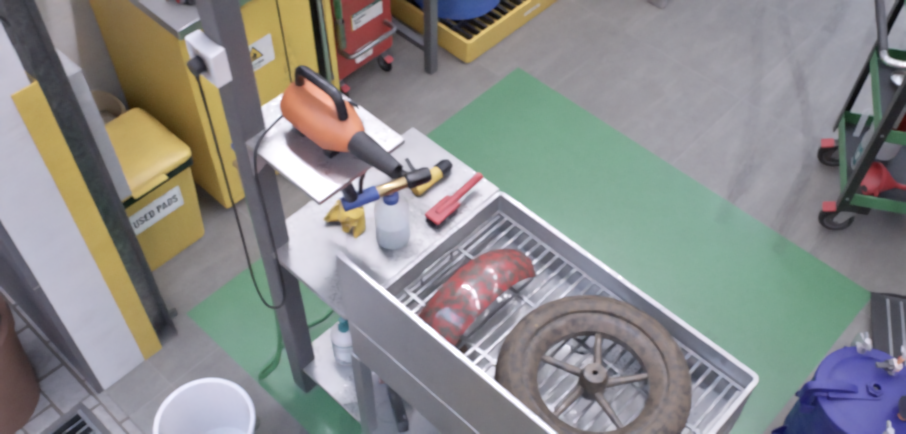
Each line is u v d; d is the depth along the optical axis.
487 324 2.409
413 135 2.600
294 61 3.160
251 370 2.991
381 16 3.619
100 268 2.593
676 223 3.409
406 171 2.474
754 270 3.288
